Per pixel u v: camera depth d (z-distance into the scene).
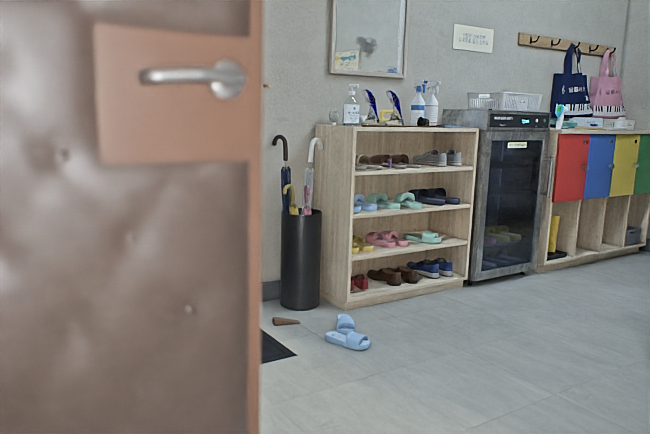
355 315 2.784
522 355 2.371
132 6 0.736
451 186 3.286
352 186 2.709
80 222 0.745
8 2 0.660
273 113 2.801
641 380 2.167
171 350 0.849
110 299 0.785
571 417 1.889
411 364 2.262
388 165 2.906
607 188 3.758
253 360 0.948
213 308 0.873
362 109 3.085
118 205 0.769
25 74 0.681
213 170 0.838
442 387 2.078
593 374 2.210
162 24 0.769
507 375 2.186
